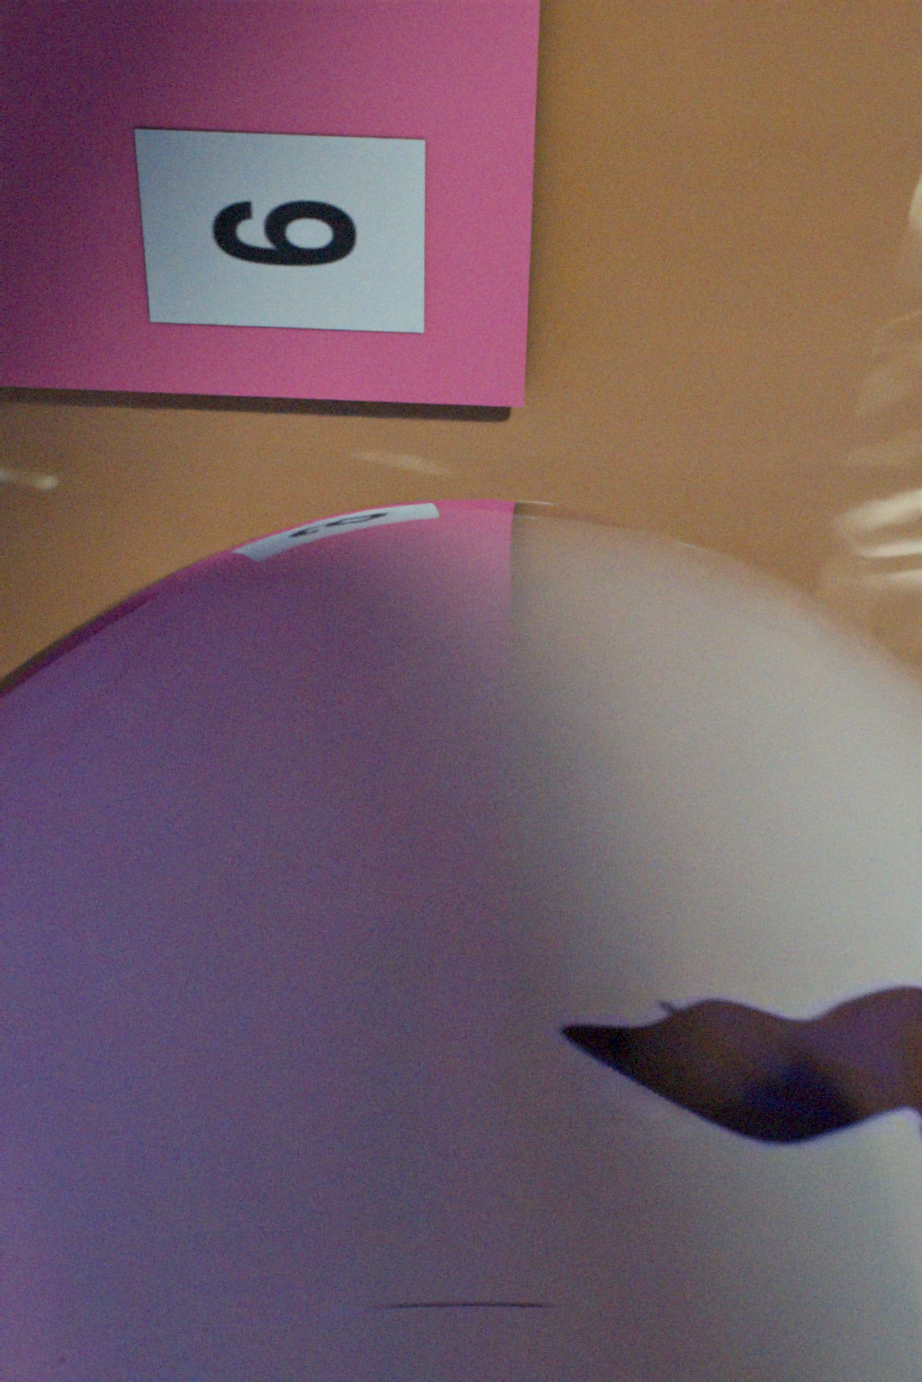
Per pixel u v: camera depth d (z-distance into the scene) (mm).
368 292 218
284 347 222
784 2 200
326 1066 80
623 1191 76
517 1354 71
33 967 88
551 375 225
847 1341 73
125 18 201
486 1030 81
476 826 91
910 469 231
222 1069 81
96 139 209
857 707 105
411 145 208
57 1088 82
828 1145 79
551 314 221
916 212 212
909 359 222
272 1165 77
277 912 87
